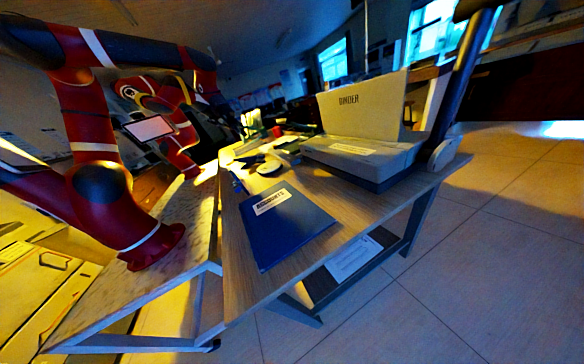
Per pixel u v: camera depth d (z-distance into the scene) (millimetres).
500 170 1071
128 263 501
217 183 966
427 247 815
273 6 2951
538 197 846
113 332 844
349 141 459
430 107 1442
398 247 672
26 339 613
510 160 1115
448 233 839
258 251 334
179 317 927
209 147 7628
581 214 724
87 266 910
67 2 1575
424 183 347
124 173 451
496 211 855
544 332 499
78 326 365
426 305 636
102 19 1900
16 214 1208
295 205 417
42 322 668
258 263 299
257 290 265
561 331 491
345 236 298
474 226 827
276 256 301
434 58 1266
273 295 257
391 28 4502
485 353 502
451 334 555
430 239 843
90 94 482
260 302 249
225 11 2586
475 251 735
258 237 360
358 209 345
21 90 1808
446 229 860
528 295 573
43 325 666
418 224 586
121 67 425
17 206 1238
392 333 602
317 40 6372
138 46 411
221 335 779
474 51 216
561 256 630
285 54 6641
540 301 553
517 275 625
